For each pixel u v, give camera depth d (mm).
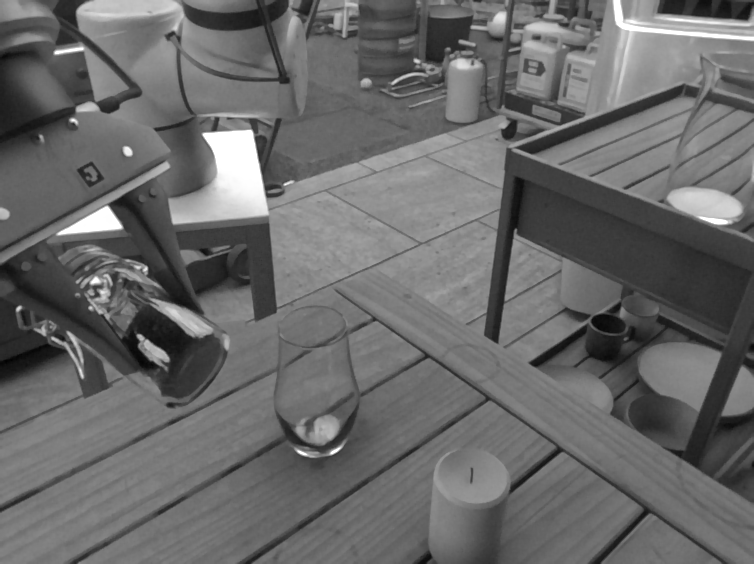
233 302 2152
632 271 1044
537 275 2308
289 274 2296
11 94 295
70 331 323
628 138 1217
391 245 2471
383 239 2506
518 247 2469
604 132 1243
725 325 958
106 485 623
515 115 3250
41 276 306
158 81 1014
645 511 615
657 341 1619
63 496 612
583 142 1200
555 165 1051
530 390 736
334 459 651
